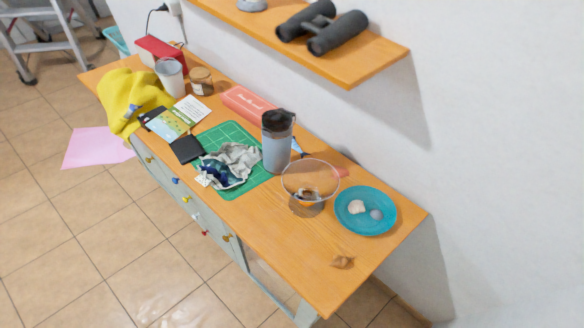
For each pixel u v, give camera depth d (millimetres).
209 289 1537
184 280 1560
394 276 1392
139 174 1951
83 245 1652
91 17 3006
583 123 526
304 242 855
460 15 556
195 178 965
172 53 1180
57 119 2222
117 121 1082
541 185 645
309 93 1008
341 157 1049
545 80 526
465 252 947
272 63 1049
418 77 693
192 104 1140
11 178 1898
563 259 719
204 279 1567
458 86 640
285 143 856
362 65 617
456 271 1040
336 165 1024
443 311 1273
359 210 906
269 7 755
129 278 1555
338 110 959
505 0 497
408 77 711
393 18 649
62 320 1429
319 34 613
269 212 909
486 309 1053
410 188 945
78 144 2079
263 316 1470
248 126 1123
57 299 1483
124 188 1883
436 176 839
